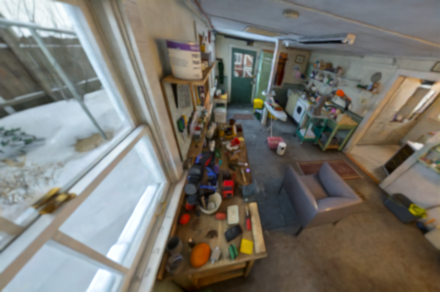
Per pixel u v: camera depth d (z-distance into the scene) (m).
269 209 2.013
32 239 0.279
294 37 2.411
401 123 3.936
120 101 0.571
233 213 1.060
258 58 4.642
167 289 0.846
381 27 1.066
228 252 0.861
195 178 0.714
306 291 1.358
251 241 0.929
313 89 4.868
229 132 2.059
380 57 2.759
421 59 2.180
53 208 0.321
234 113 4.715
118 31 0.470
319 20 1.161
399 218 2.177
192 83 0.755
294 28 1.657
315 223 1.521
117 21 0.462
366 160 3.469
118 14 0.455
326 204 1.459
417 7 0.672
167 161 0.864
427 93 3.421
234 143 1.691
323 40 1.876
